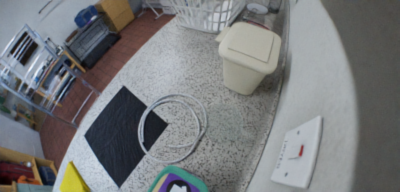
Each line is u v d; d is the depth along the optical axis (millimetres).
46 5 770
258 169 246
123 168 337
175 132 384
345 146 62
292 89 258
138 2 2647
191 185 218
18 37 591
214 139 365
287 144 162
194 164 337
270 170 191
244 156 334
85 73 1878
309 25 235
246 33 317
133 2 2525
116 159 351
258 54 278
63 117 1485
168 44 575
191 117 403
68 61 1572
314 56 184
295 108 208
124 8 2106
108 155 358
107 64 1887
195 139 356
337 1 99
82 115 1469
